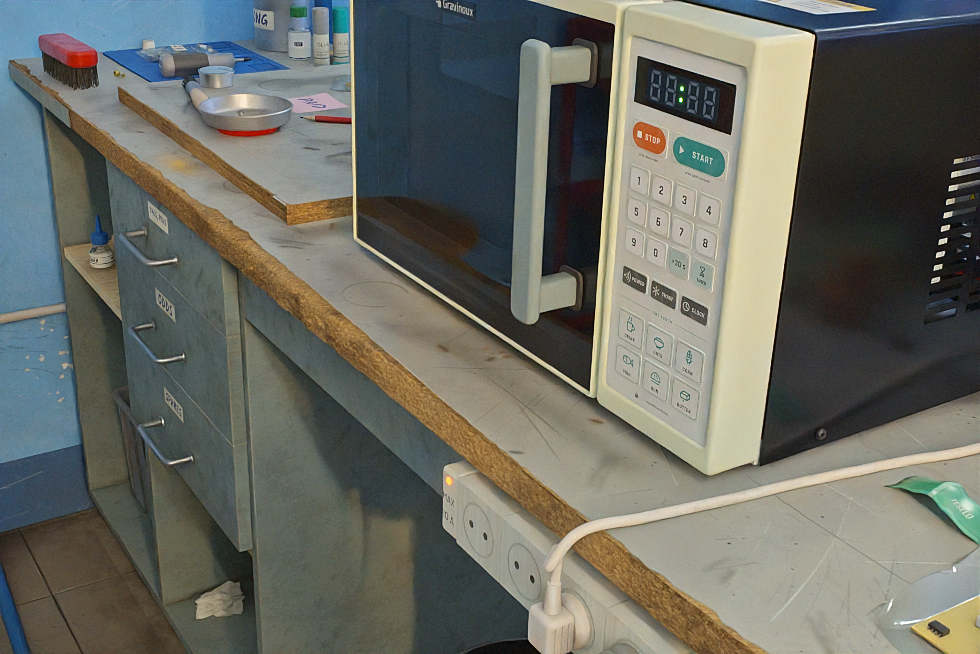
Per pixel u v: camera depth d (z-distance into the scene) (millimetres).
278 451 1430
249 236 1236
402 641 1649
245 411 1400
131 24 2058
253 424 1399
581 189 858
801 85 715
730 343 762
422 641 1669
